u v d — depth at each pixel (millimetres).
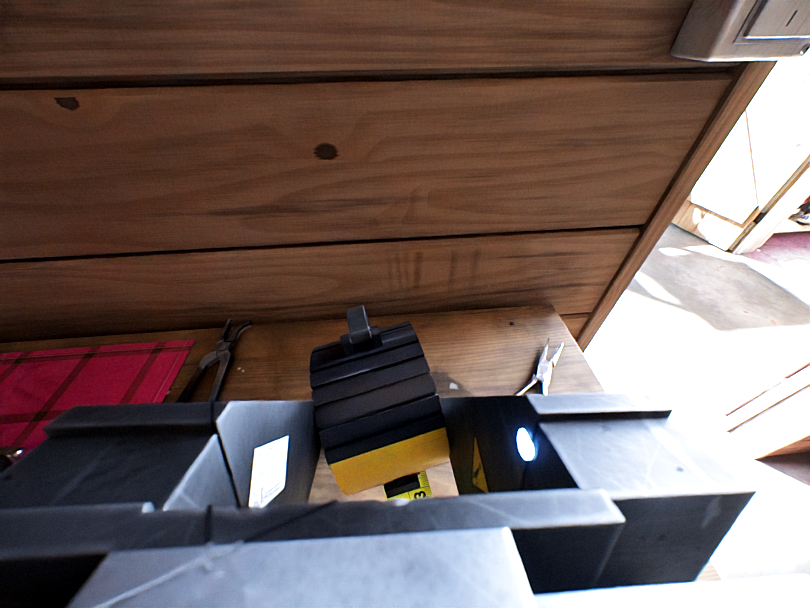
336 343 137
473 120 250
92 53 202
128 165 250
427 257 343
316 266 338
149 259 314
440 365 332
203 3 190
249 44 205
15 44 195
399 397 114
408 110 241
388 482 132
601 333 1516
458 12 203
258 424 63
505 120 252
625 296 1709
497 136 260
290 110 234
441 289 379
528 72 239
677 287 1760
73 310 351
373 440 112
